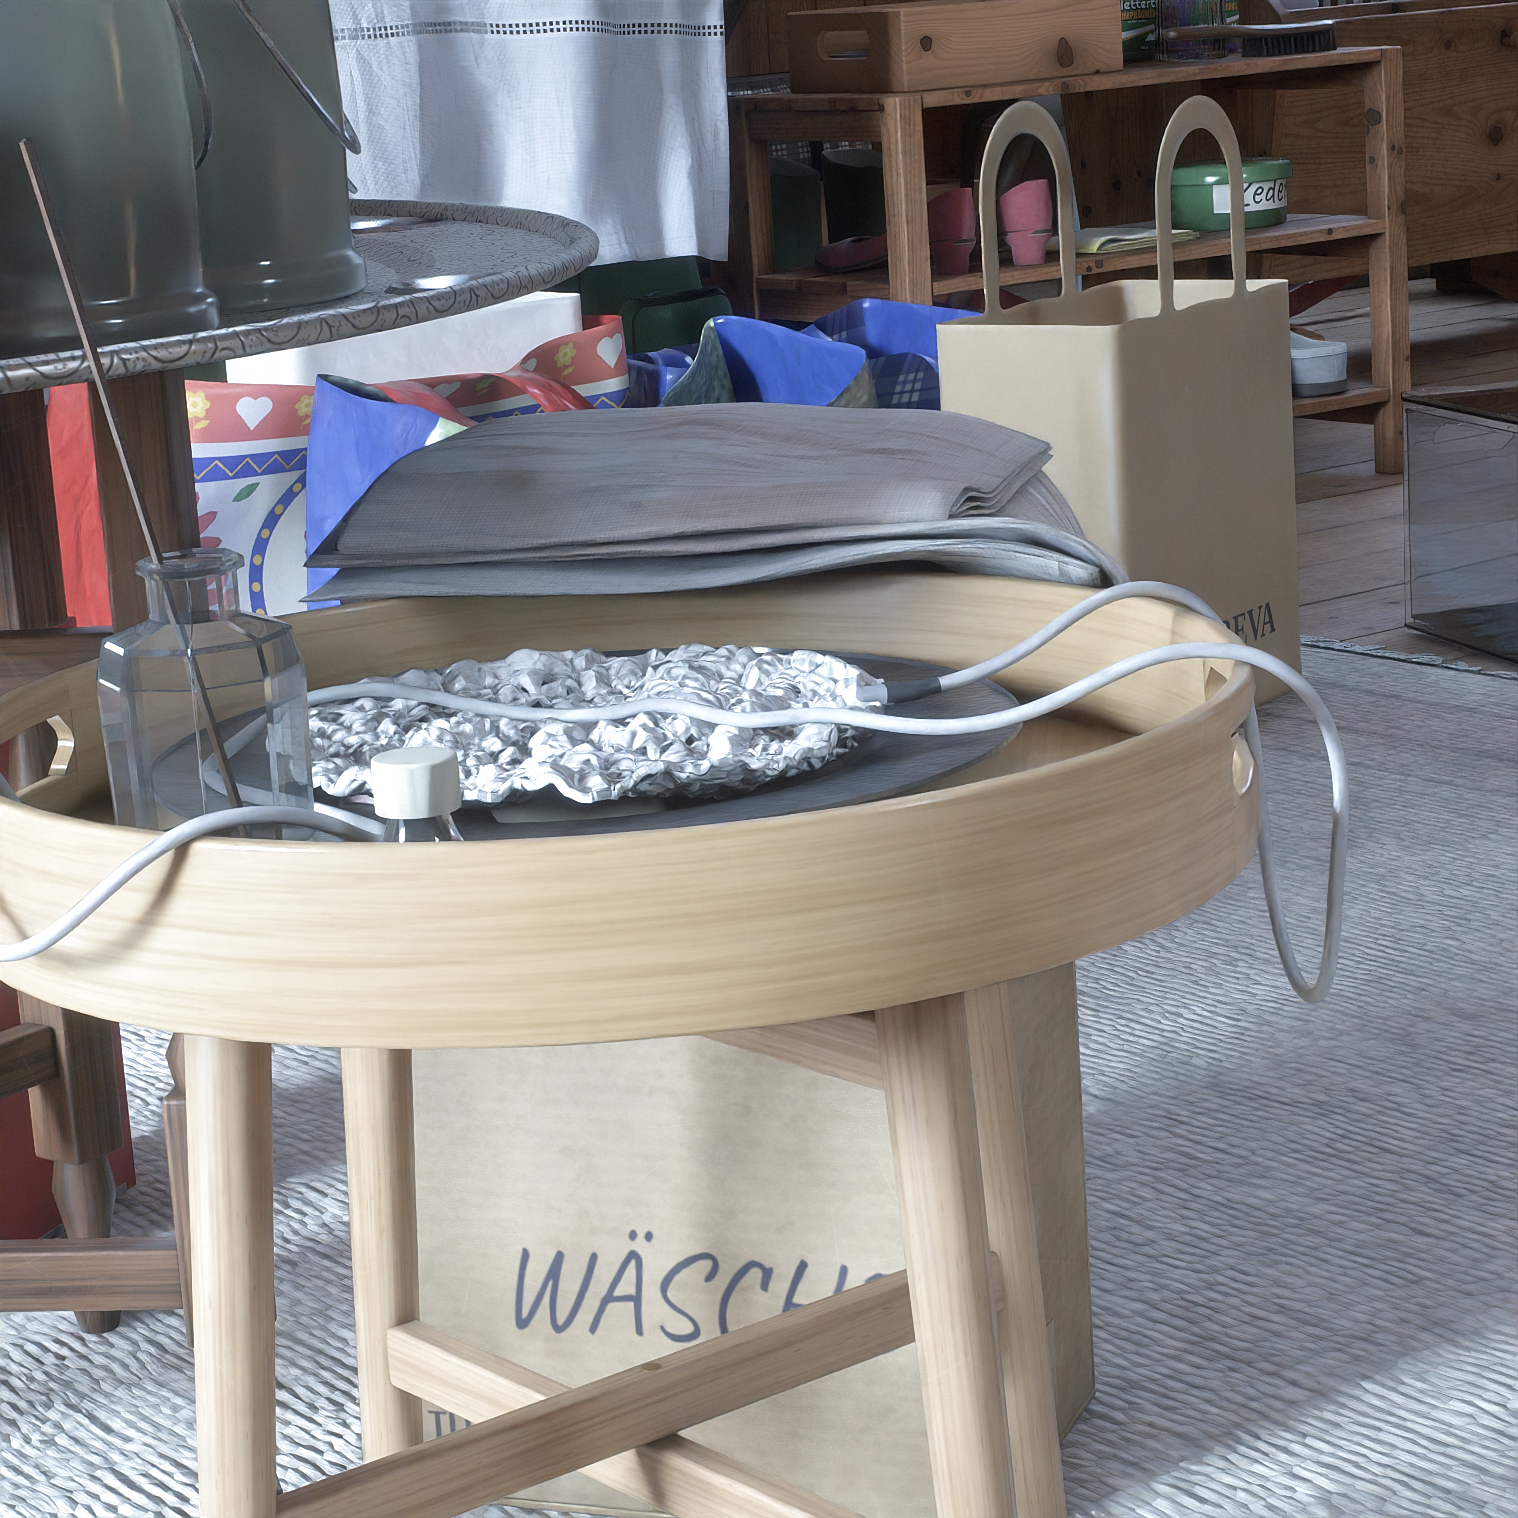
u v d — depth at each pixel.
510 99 3.365
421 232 1.634
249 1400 1.162
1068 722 1.356
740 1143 1.505
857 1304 1.329
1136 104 4.975
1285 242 4.078
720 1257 1.521
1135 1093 2.080
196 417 2.751
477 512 1.445
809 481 1.409
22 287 1.289
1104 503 2.827
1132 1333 1.732
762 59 6.847
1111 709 1.339
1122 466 2.820
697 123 3.513
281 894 1.038
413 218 1.706
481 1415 1.361
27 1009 1.783
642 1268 1.535
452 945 1.027
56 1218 1.960
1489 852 2.544
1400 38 4.889
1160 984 2.286
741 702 1.326
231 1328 1.156
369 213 1.741
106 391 1.071
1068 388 2.825
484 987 1.029
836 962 1.038
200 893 1.051
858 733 1.242
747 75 6.223
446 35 3.319
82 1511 1.610
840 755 1.247
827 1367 1.323
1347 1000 2.228
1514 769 2.775
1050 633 1.256
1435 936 2.350
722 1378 1.292
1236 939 2.373
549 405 2.825
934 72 3.820
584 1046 1.521
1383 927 2.378
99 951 1.080
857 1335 1.330
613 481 1.448
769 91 6.141
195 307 1.418
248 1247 1.153
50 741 1.754
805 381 2.921
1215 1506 1.540
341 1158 2.058
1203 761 1.124
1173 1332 1.730
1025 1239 1.370
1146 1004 2.246
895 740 1.260
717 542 1.394
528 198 3.392
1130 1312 1.758
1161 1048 2.158
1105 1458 1.595
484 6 3.340
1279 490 3.049
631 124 3.463
